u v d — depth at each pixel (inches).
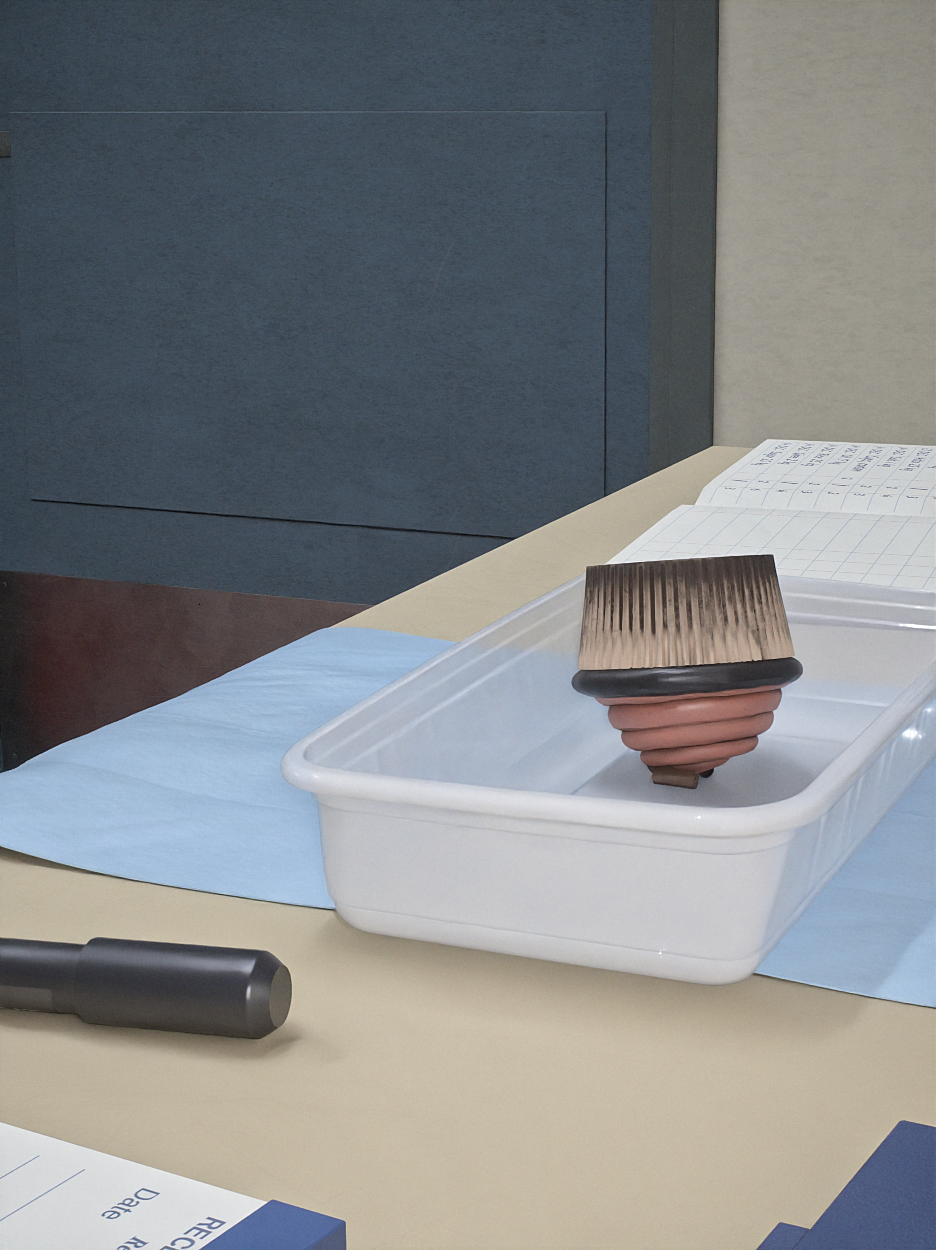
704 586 25.66
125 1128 18.71
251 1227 16.33
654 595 25.74
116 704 123.17
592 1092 19.24
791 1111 18.86
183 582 119.77
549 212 106.81
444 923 22.86
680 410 101.55
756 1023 20.56
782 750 28.30
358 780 27.33
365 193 110.48
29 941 20.87
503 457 110.51
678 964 21.90
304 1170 17.97
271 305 113.92
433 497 112.54
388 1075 19.61
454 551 112.84
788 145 97.46
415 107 108.57
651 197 100.30
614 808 26.25
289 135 111.48
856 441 99.05
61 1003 20.54
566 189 106.22
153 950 20.36
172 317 116.42
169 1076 19.65
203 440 117.25
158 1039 20.39
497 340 109.31
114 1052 20.13
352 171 110.51
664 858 24.60
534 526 110.63
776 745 28.52
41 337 119.95
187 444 117.69
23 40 116.62
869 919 22.86
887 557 36.47
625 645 25.83
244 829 25.67
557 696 30.84
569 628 34.62
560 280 107.32
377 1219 17.20
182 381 117.00
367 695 30.89
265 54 111.19
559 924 22.79
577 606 35.98
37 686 125.08
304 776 27.47
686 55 97.95
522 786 27.07
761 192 98.38
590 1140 18.40
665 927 22.68
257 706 30.24
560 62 105.13
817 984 21.30
